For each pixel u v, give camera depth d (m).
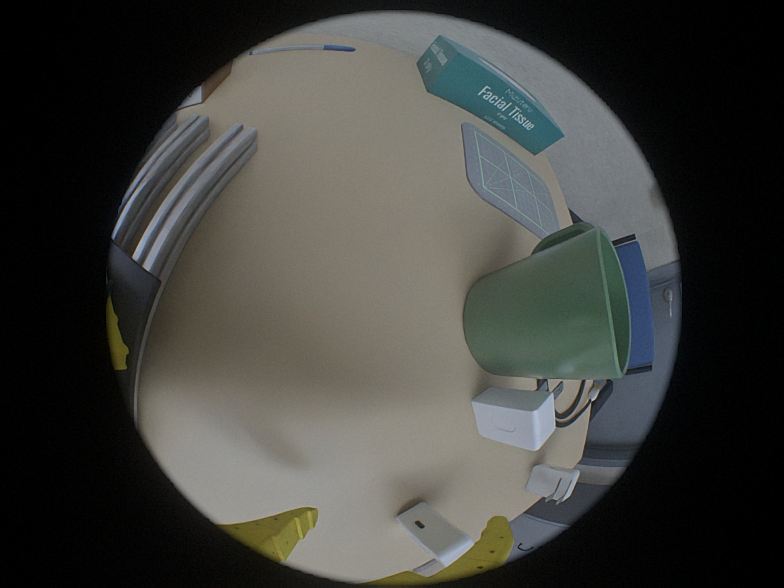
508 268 0.132
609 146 0.317
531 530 0.531
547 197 0.267
